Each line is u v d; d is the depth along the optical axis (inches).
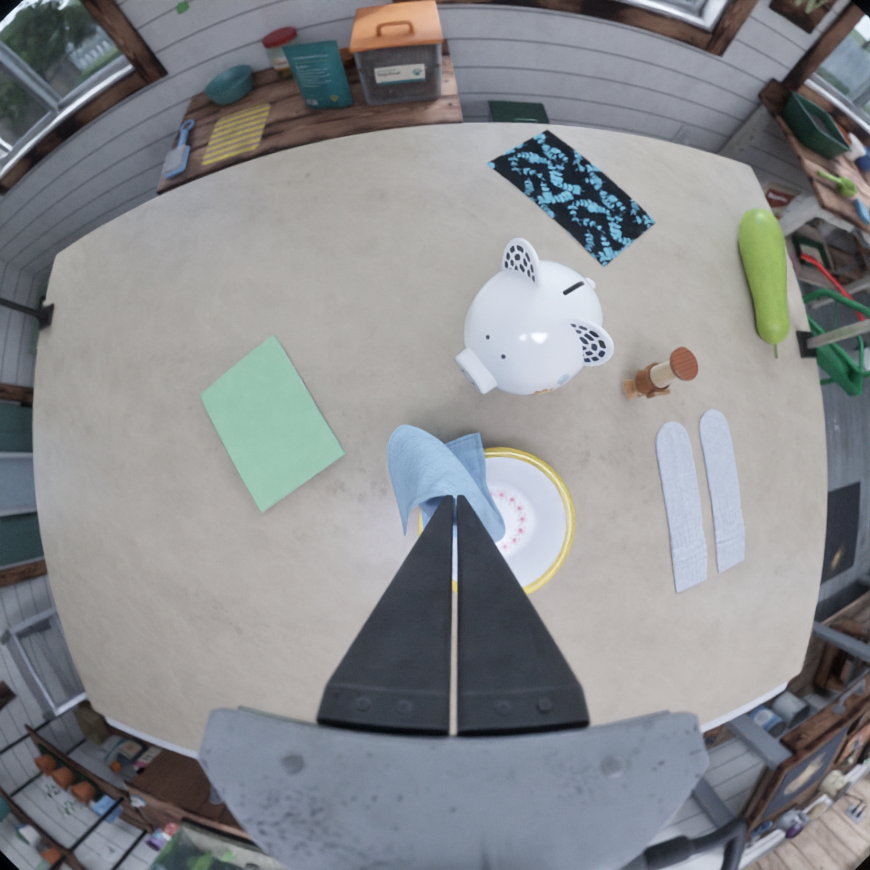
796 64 14.10
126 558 21.00
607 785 2.14
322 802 2.13
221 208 21.76
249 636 20.57
